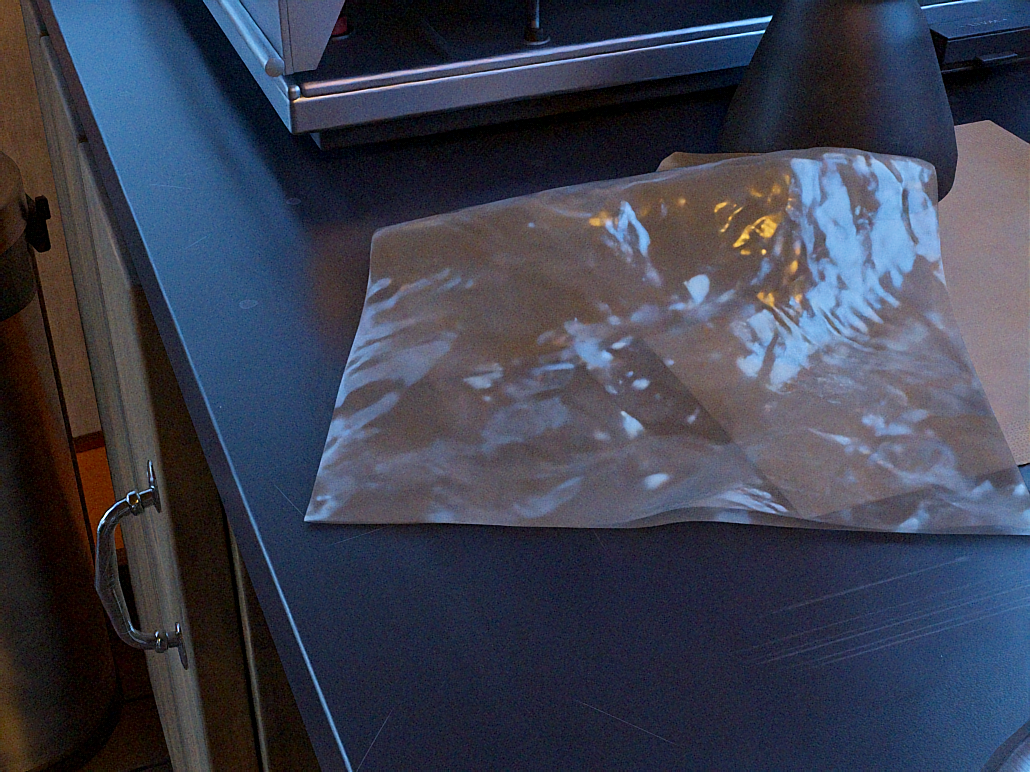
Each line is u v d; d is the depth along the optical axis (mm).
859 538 482
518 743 409
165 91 812
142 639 880
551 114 751
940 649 438
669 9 780
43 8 1005
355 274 635
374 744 409
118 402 1034
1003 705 419
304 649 441
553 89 730
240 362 576
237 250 655
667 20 766
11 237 1359
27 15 1131
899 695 422
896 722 414
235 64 846
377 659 437
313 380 565
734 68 775
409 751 406
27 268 1396
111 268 815
